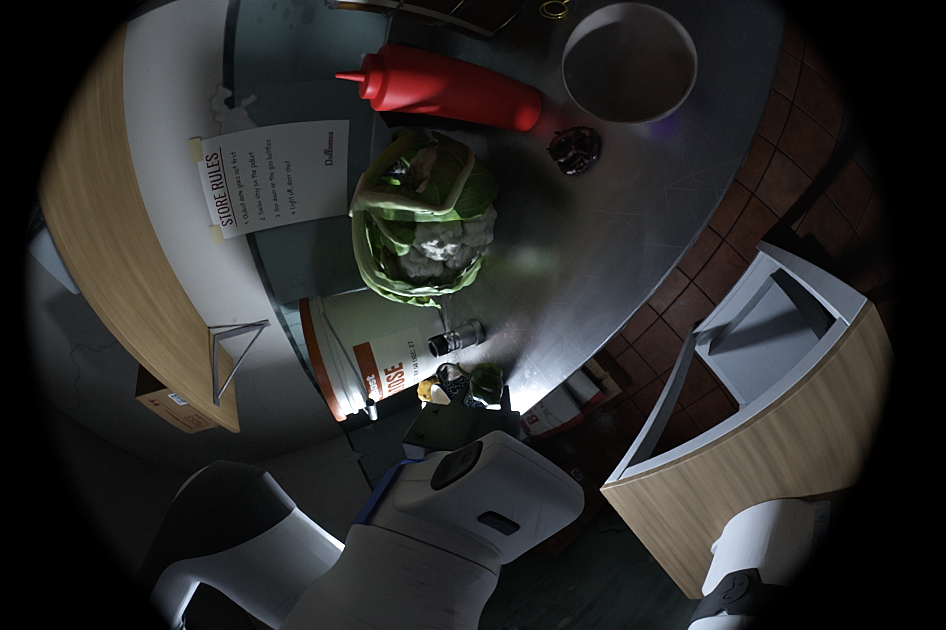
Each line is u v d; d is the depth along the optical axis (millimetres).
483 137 278
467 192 204
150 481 383
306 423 1083
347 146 400
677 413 794
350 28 233
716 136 89
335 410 379
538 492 81
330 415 1161
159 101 114
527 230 266
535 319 289
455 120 268
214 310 434
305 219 455
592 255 208
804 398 65
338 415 392
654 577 349
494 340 369
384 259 287
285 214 420
